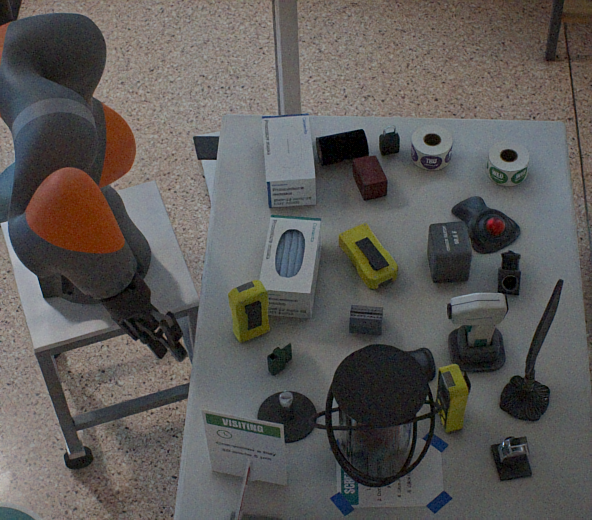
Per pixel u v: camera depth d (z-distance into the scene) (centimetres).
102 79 405.3
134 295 203.8
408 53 407.0
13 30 218.6
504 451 231.0
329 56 407.4
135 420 329.5
